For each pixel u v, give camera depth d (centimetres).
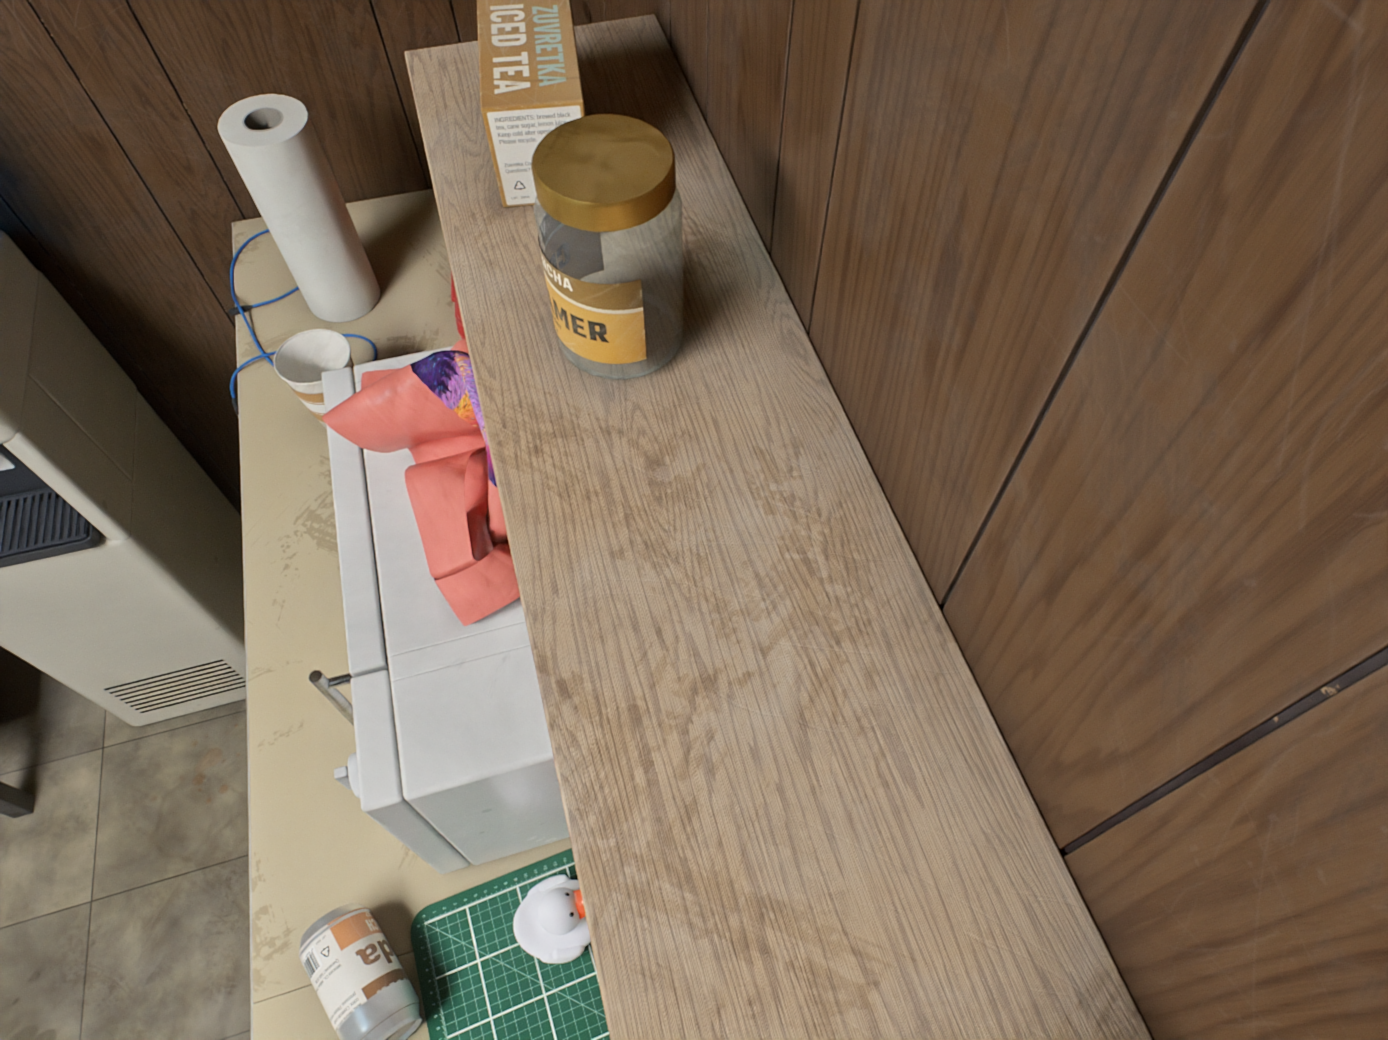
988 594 40.8
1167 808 31.5
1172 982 34.0
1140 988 36.4
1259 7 20.9
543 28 61.1
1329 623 22.8
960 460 40.3
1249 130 21.7
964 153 34.0
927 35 34.6
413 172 140.8
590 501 49.8
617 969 37.4
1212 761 29.0
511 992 82.9
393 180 141.0
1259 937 28.5
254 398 120.4
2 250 125.1
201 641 167.2
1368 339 20.0
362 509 80.5
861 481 50.6
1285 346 22.1
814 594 46.8
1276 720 25.8
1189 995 33.1
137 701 178.2
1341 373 20.8
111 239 136.5
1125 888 35.6
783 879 39.3
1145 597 29.7
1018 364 33.8
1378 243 19.3
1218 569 26.1
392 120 133.2
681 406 53.4
